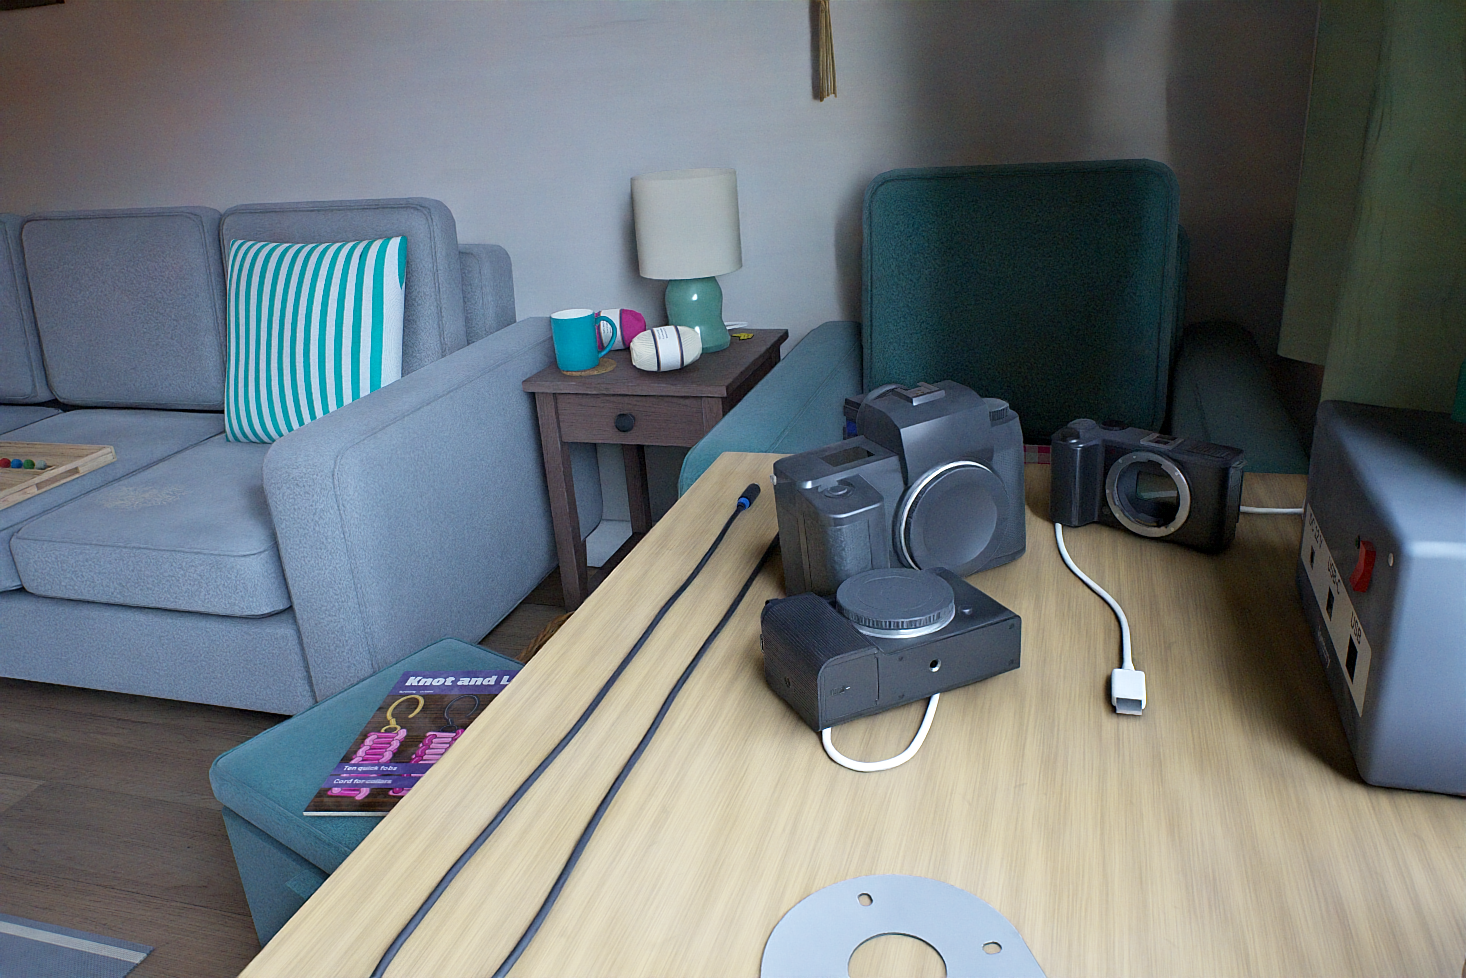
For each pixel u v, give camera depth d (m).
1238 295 1.941
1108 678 0.575
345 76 2.305
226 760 1.252
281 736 1.283
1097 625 0.628
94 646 1.872
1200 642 0.603
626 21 2.087
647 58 2.101
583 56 2.137
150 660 1.842
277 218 2.153
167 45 2.407
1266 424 1.363
